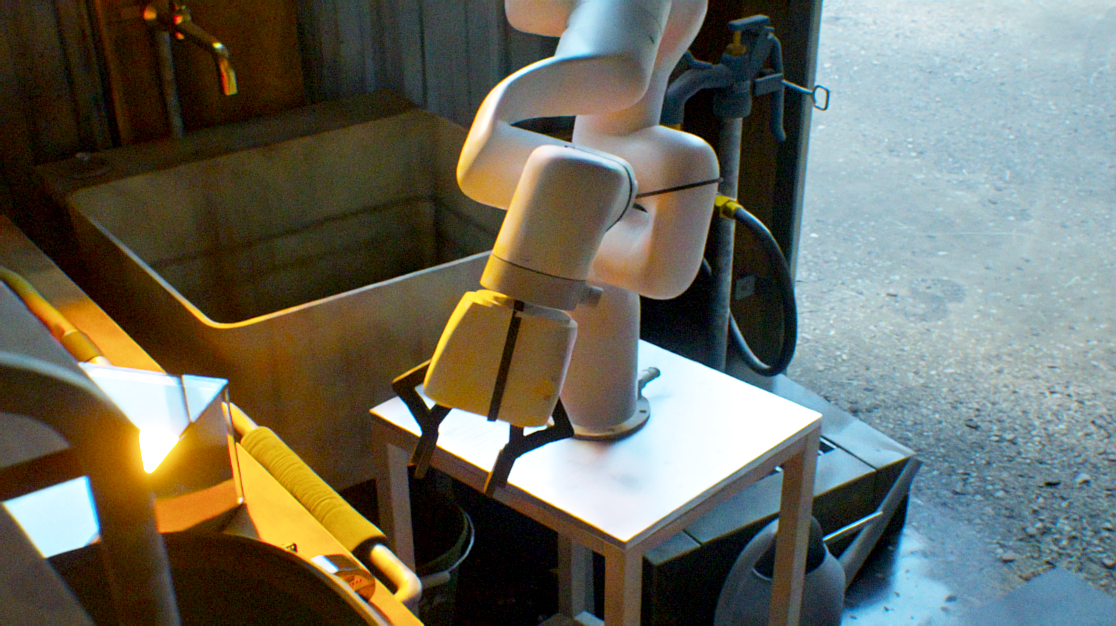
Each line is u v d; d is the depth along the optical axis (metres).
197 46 2.247
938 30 5.107
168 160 2.206
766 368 2.614
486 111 1.269
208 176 2.221
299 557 0.911
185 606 0.950
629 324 1.732
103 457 0.444
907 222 3.825
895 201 3.933
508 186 1.244
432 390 1.213
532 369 1.207
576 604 2.328
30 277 1.892
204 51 2.257
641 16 1.372
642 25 1.367
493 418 1.217
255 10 2.270
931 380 3.173
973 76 4.726
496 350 1.203
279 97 2.363
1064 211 3.875
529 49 2.659
